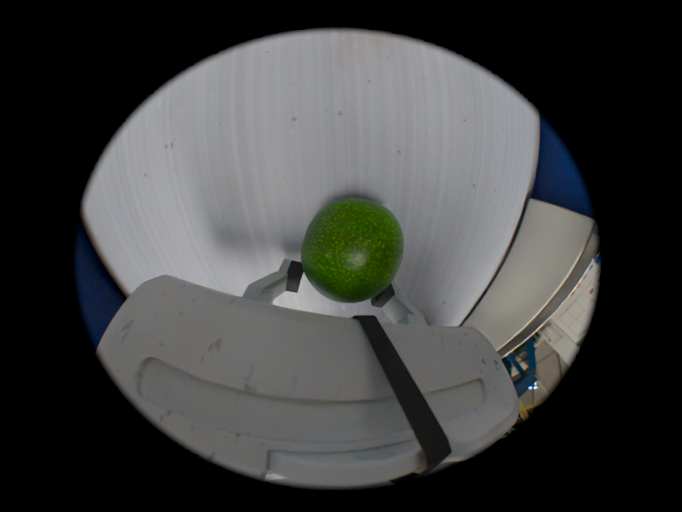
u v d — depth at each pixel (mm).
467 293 202
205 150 70
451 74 51
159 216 84
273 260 123
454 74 51
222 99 53
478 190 113
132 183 63
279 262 125
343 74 56
